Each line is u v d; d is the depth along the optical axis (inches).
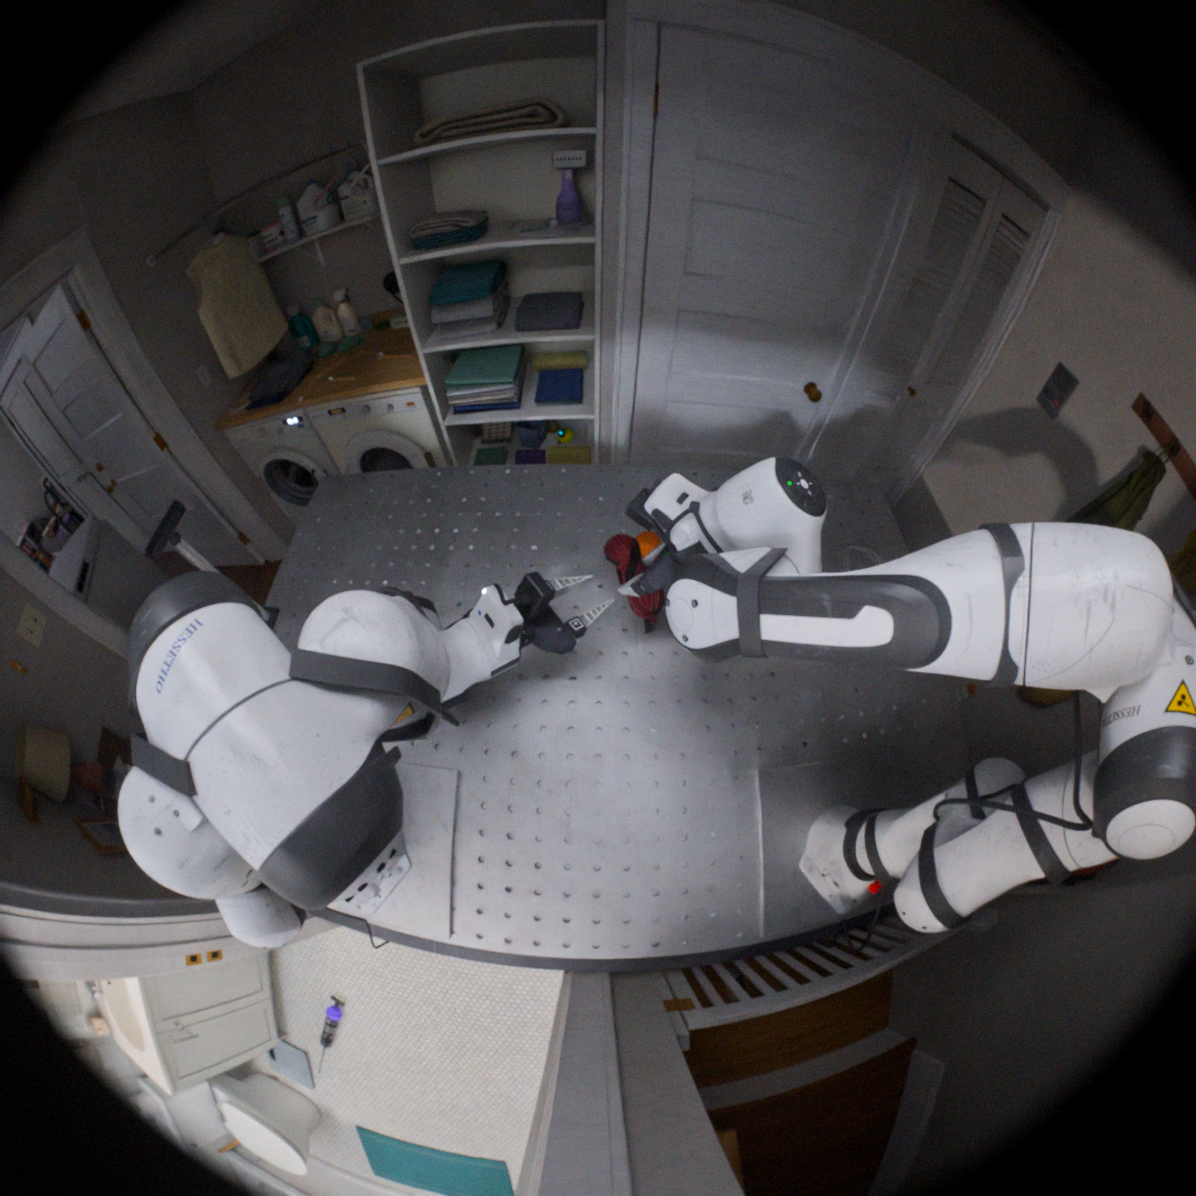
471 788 25.06
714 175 26.33
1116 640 3.39
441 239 35.15
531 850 22.93
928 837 11.93
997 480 41.62
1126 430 16.33
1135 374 12.51
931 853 10.68
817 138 20.48
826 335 41.43
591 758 26.55
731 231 31.97
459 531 36.91
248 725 5.28
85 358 20.24
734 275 36.61
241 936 7.17
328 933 38.00
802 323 40.54
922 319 36.57
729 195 28.09
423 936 18.71
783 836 22.71
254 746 5.16
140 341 27.75
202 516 58.11
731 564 13.10
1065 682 4.79
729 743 27.02
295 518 77.50
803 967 23.02
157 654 4.70
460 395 55.62
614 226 32.07
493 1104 22.79
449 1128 17.39
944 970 18.47
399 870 20.74
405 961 37.84
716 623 12.41
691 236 32.99
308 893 4.56
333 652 8.15
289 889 4.45
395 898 19.74
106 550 38.82
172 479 47.73
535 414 58.05
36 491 58.88
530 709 28.36
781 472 13.31
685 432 57.88
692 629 13.18
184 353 38.59
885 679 29.14
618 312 40.41
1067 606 4.57
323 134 28.66
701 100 19.17
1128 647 3.11
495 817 24.06
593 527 37.25
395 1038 28.64
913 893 9.88
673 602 13.85
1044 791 6.79
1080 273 14.83
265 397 51.73
